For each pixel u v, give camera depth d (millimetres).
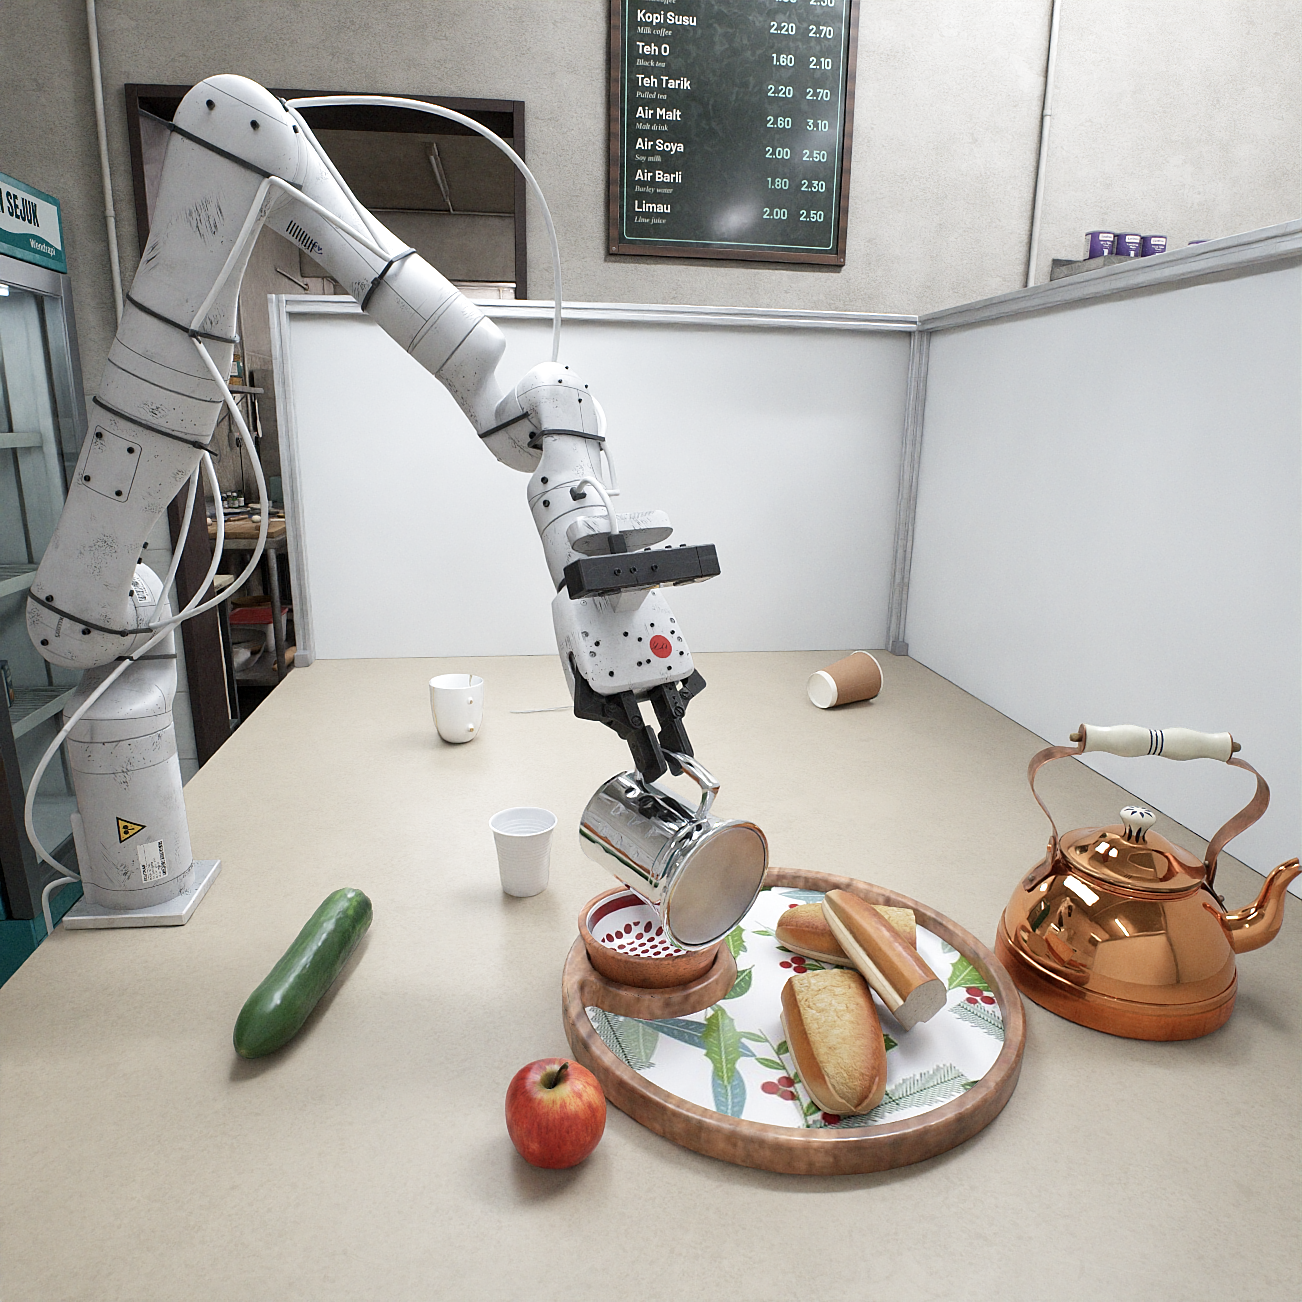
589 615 721
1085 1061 682
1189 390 1072
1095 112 2415
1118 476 1212
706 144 2290
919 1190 563
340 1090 640
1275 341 941
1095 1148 596
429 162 5751
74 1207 532
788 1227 535
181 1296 479
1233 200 2537
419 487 1740
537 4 2153
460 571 1794
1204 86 2437
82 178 2107
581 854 1007
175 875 864
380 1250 513
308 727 1402
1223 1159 585
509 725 1430
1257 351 966
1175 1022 696
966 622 1655
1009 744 1383
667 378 1750
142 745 816
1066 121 2411
